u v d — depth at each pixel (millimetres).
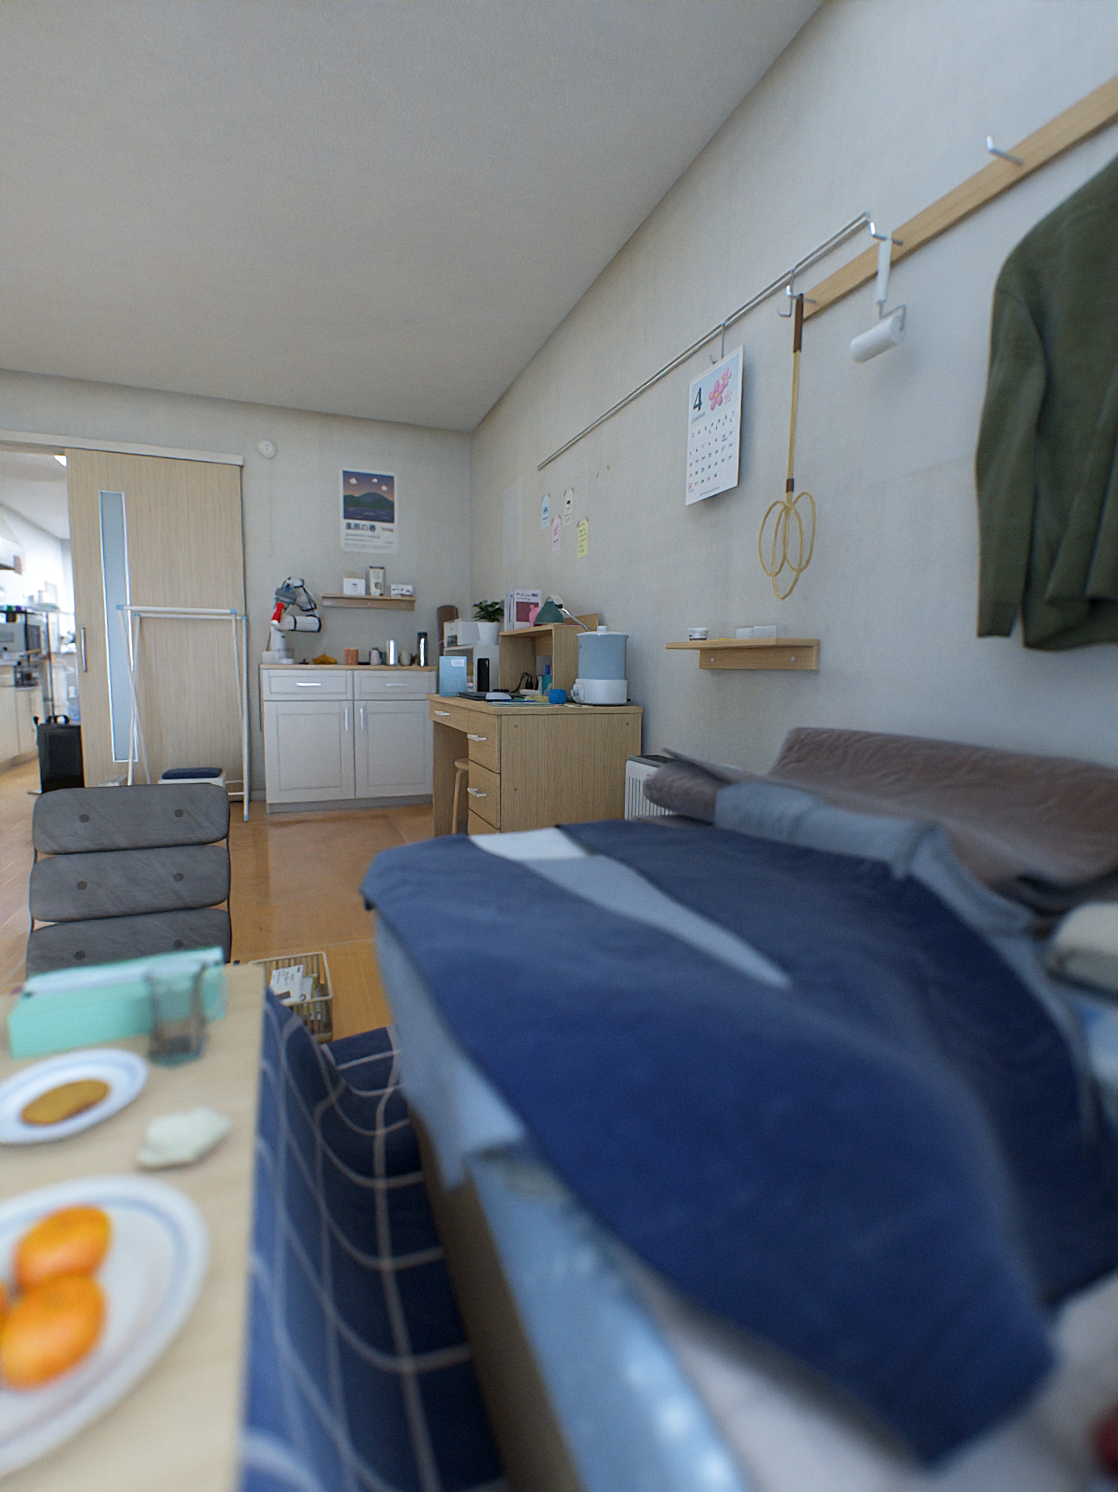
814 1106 456
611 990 555
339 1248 859
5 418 3538
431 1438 700
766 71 1706
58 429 3628
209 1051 797
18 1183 588
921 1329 351
